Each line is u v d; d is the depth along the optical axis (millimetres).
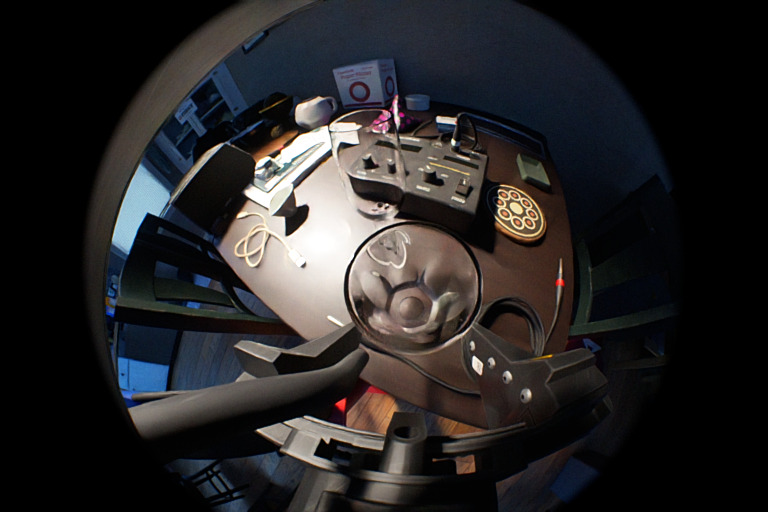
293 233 282
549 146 402
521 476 324
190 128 637
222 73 410
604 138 177
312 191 322
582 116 196
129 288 95
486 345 77
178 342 1002
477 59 273
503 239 224
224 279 498
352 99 511
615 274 199
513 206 233
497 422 51
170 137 563
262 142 548
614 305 339
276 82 592
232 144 559
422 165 234
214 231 310
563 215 225
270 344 958
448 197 202
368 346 186
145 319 99
